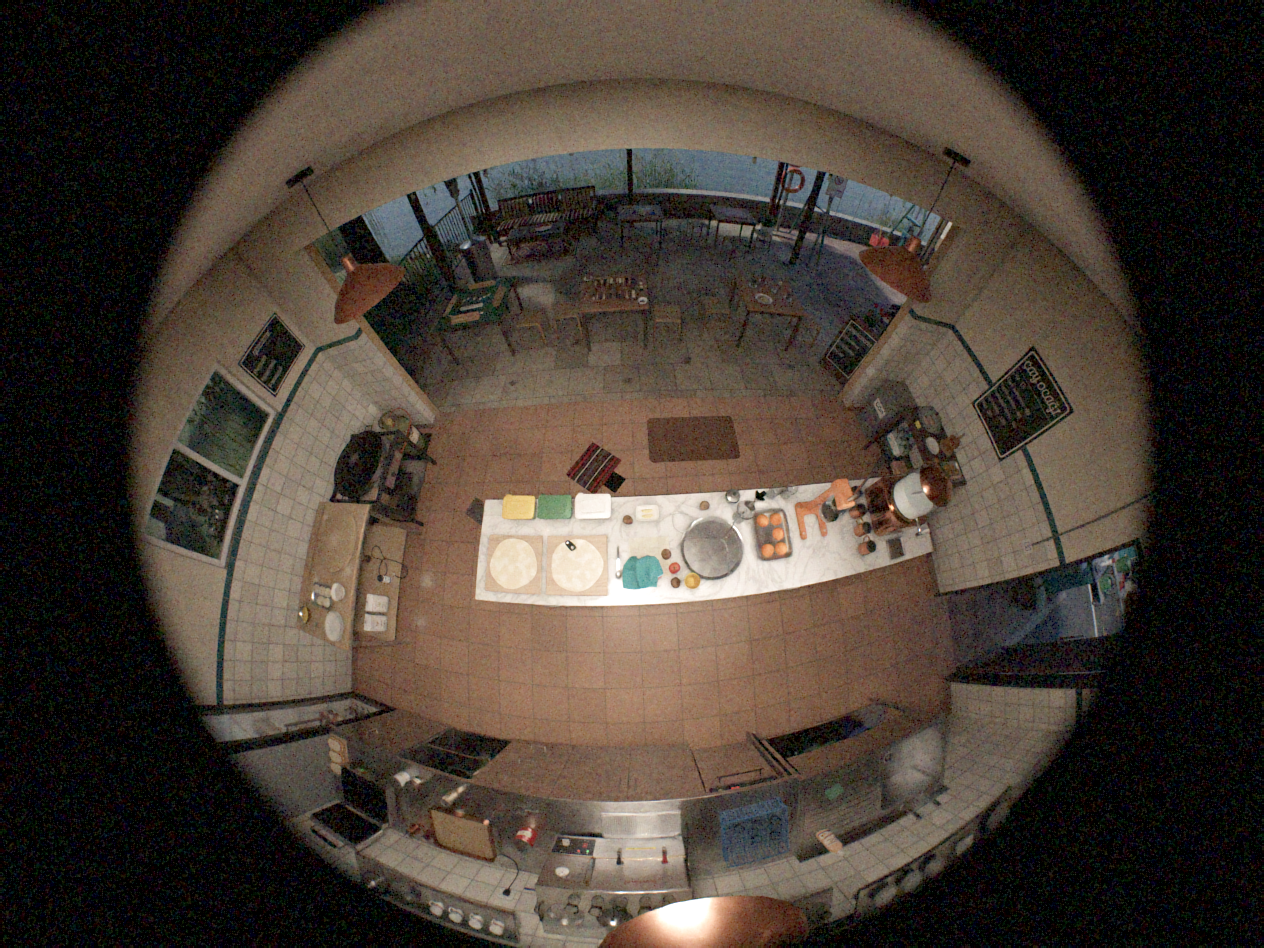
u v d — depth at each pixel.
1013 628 1.736
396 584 2.083
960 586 1.817
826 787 0.925
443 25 0.062
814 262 4.886
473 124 0.833
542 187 6.177
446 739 1.507
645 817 0.921
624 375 3.390
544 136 0.963
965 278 1.426
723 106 0.859
